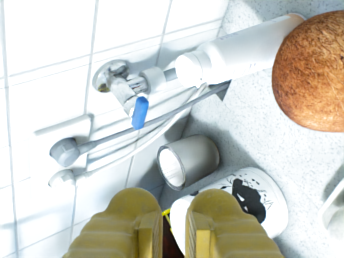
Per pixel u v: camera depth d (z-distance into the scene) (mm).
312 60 417
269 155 673
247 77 657
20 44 486
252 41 498
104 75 586
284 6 565
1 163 608
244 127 698
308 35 427
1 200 668
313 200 632
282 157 653
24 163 636
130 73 626
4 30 462
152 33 593
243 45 492
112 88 588
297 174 640
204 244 195
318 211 631
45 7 470
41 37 495
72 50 534
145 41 596
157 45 616
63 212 798
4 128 564
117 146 743
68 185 678
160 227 225
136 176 857
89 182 774
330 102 420
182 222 707
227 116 722
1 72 498
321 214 585
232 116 712
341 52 407
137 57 610
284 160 652
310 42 422
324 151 588
